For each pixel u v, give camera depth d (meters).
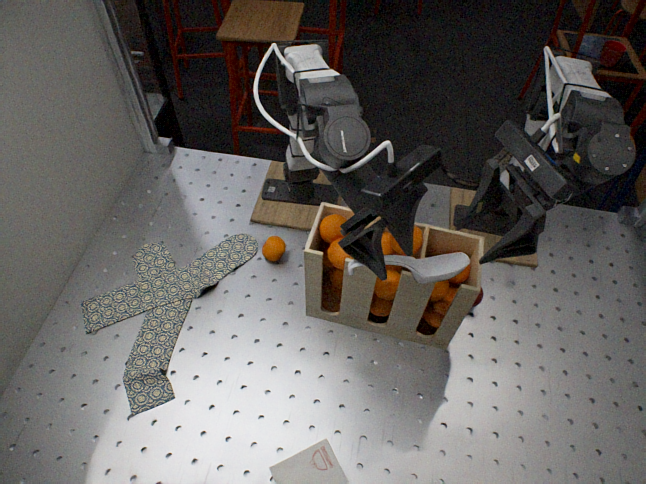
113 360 0.940
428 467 0.830
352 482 0.814
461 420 0.881
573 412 0.891
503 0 3.562
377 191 0.519
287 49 0.770
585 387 0.922
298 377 0.928
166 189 1.224
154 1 2.614
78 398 0.892
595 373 0.939
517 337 0.987
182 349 0.968
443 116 2.675
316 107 0.597
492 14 3.419
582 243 1.141
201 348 0.961
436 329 0.982
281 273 1.074
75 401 0.888
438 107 2.725
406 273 0.784
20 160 0.846
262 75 2.408
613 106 0.609
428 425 0.875
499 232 1.127
